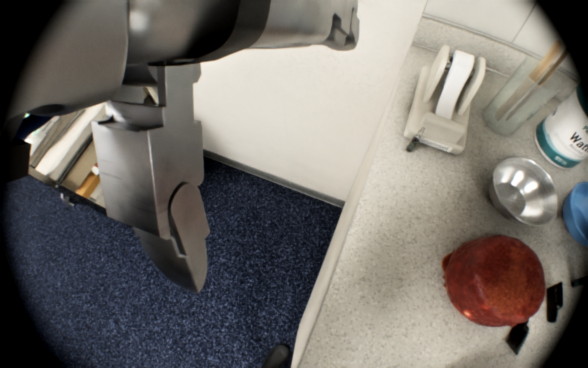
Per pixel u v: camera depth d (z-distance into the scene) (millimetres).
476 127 366
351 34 143
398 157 348
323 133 814
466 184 331
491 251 239
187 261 96
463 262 254
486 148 352
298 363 277
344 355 259
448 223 311
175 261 97
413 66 415
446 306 274
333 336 266
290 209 1269
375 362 255
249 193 1307
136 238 1225
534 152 349
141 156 71
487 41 375
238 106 869
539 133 344
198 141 87
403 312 273
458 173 337
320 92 663
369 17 444
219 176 1347
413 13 406
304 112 760
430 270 290
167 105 71
